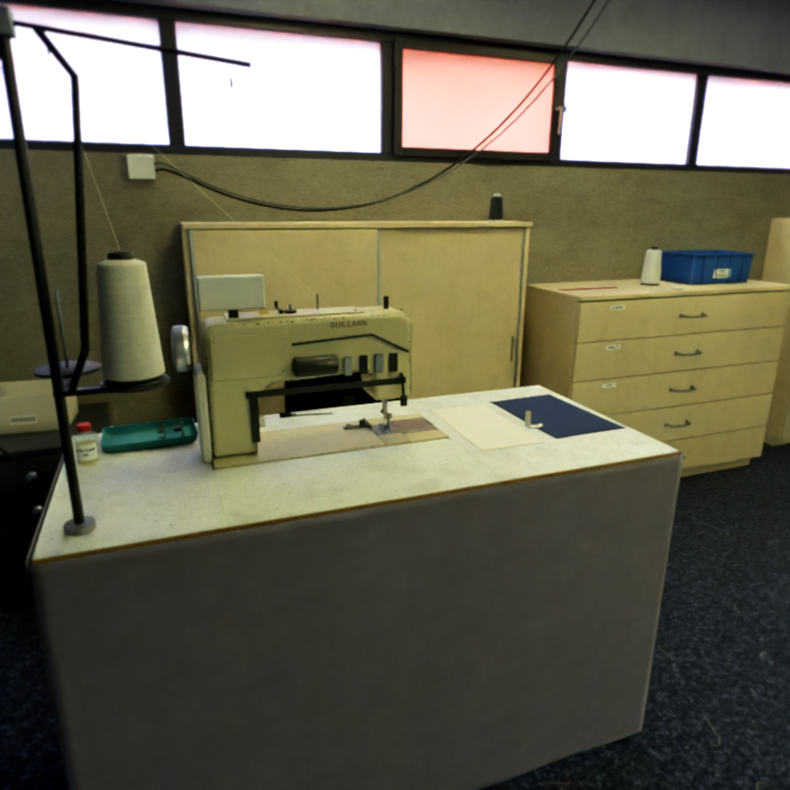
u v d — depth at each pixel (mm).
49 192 2170
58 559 947
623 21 2770
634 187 3029
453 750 1353
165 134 2333
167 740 1091
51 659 976
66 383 989
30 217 871
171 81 2272
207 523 1041
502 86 2712
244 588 1063
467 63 2630
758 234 3398
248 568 1055
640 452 1353
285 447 1358
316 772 1230
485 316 2722
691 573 2299
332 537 1098
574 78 2863
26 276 2214
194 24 2270
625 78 2956
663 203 3116
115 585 980
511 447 1377
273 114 2447
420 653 1244
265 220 2454
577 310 2580
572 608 1365
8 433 2077
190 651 1059
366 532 1120
